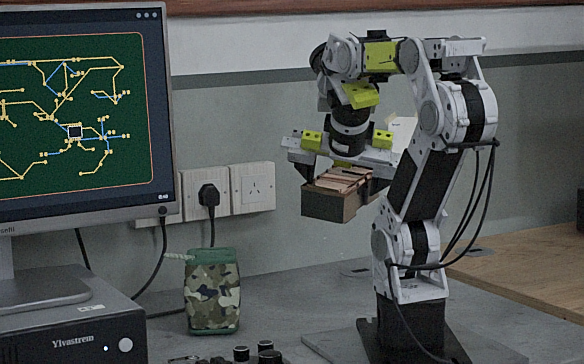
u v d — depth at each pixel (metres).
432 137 1.233
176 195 1.467
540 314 1.554
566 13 2.107
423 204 1.328
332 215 1.573
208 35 1.726
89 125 1.397
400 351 1.352
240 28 1.753
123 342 1.310
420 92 1.236
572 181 2.183
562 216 2.184
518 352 1.392
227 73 1.754
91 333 1.291
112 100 1.410
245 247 1.820
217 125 1.759
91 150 1.401
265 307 1.625
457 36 1.265
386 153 1.556
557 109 2.133
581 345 1.413
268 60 1.788
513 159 2.094
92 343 1.294
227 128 1.769
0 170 1.343
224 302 1.474
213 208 1.722
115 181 1.420
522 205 2.124
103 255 1.692
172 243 1.750
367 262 1.884
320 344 1.417
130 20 1.413
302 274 1.814
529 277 1.757
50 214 1.380
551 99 2.121
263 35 1.777
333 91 1.472
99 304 1.351
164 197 1.457
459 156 1.282
